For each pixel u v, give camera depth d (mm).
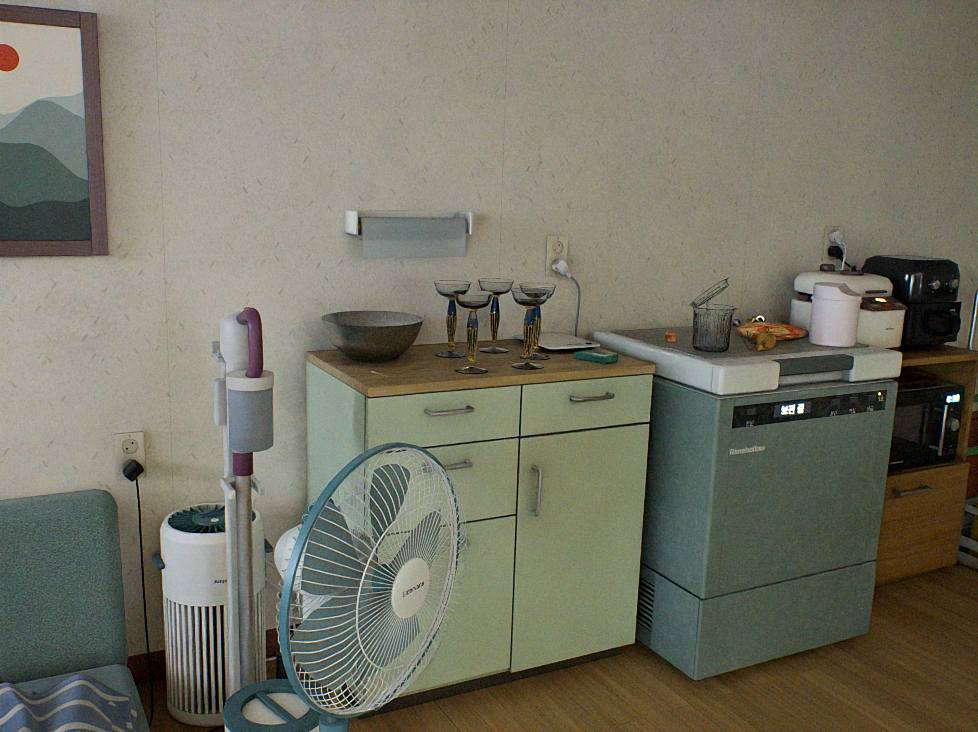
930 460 3224
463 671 2451
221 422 2030
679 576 2610
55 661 2220
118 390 2371
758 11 3055
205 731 2333
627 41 2852
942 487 3276
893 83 3391
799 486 2620
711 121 3053
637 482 2597
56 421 2318
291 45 2402
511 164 2753
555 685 2594
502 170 2743
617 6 2813
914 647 2873
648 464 2698
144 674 2536
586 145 2857
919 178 3547
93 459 2375
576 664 2701
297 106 2439
